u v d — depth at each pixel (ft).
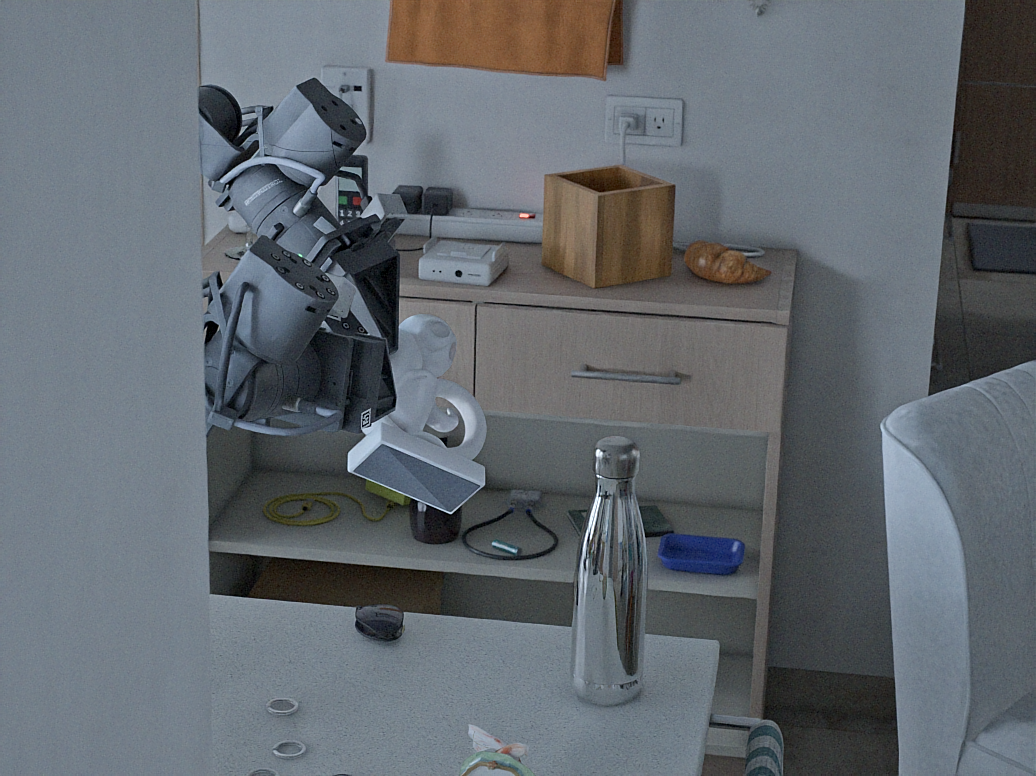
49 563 2.720
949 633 9.034
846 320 11.410
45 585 2.712
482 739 6.047
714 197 11.305
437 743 6.605
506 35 10.898
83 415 2.804
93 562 2.887
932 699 9.219
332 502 11.705
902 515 9.036
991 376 9.536
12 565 2.594
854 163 11.135
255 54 11.437
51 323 2.663
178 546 3.271
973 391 9.337
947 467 8.908
